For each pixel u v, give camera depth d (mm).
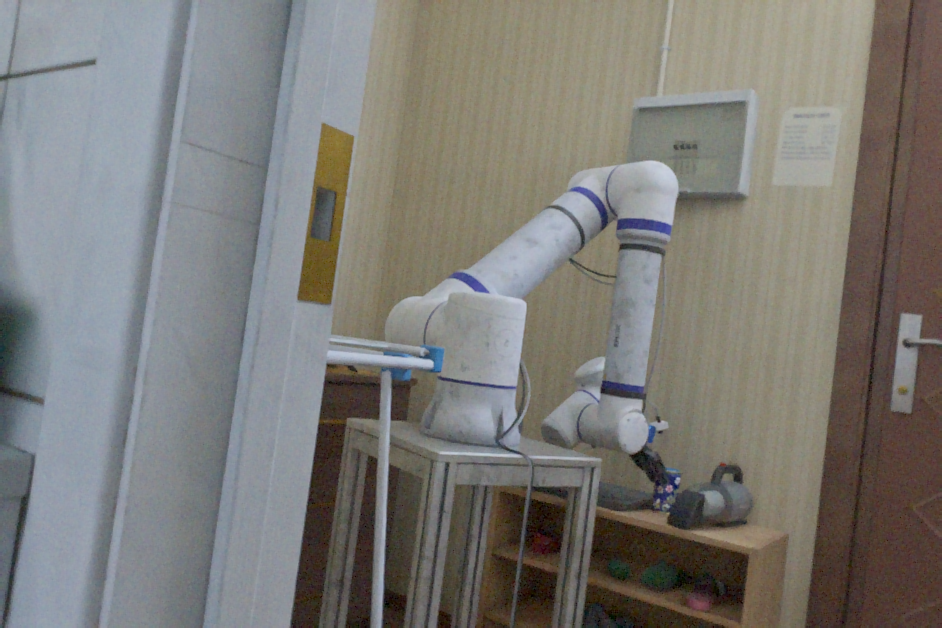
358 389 2260
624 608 2211
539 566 2068
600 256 2393
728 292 2162
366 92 2741
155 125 409
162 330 411
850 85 2042
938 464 1865
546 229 1831
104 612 403
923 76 1974
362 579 2343
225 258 439
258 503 458
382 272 2883
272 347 457
